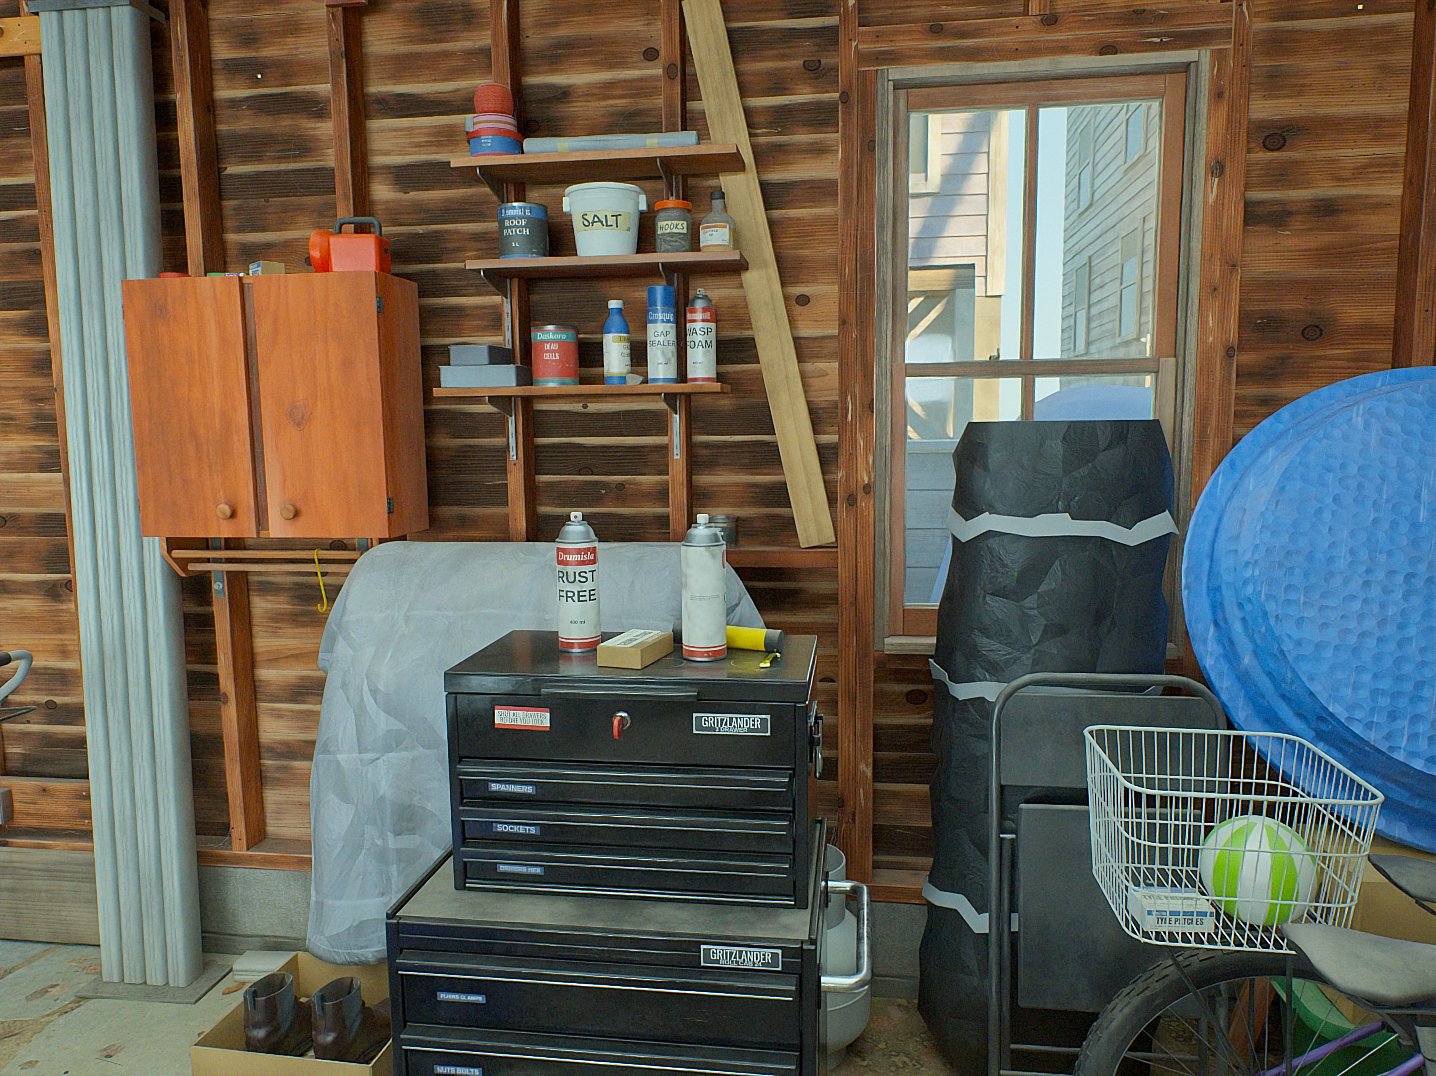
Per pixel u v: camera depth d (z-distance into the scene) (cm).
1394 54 217.6
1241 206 216.8
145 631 250.0
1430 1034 108.0
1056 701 194.7
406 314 238.5
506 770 141.5
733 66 230.7
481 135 222.0
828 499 246.4
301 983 198.8
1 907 280.5
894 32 222.4
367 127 251.0
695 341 224.4
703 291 225.5
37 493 276.6
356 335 225.1
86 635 251.0
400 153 251.0
